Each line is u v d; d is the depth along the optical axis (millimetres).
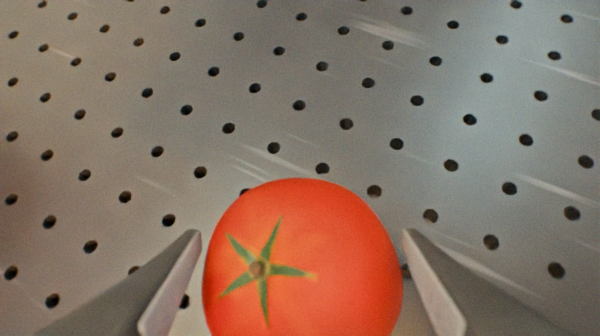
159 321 90
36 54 225
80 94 210
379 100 192
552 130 178
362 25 212
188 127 196
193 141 192
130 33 225
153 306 88
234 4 227
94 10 235
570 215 169
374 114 189
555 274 160
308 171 180
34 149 199
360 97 194
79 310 85
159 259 108
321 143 186
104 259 172
